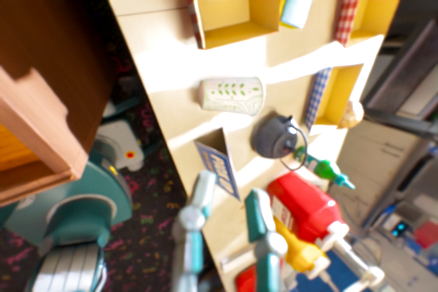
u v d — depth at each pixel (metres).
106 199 0.533
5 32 0.216
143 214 1.740
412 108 1.661
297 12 0.308
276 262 0.084
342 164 2.586
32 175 0.231
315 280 3.165
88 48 0.571
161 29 0.254
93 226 0.456
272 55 0.356
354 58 0.469
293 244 0.639
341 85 0.474
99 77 0.558
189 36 0.274
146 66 0.269
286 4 0.293
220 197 0.519
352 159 2.412
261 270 0.086
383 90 1.264
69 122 0.270
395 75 1.229
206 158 0.382
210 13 0.246
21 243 1.351
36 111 0.209
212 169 0.397
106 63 0.779
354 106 0.509
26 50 0.241
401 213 2.407
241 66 0.338
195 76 0.310
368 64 0.509
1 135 0.232
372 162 2.186
